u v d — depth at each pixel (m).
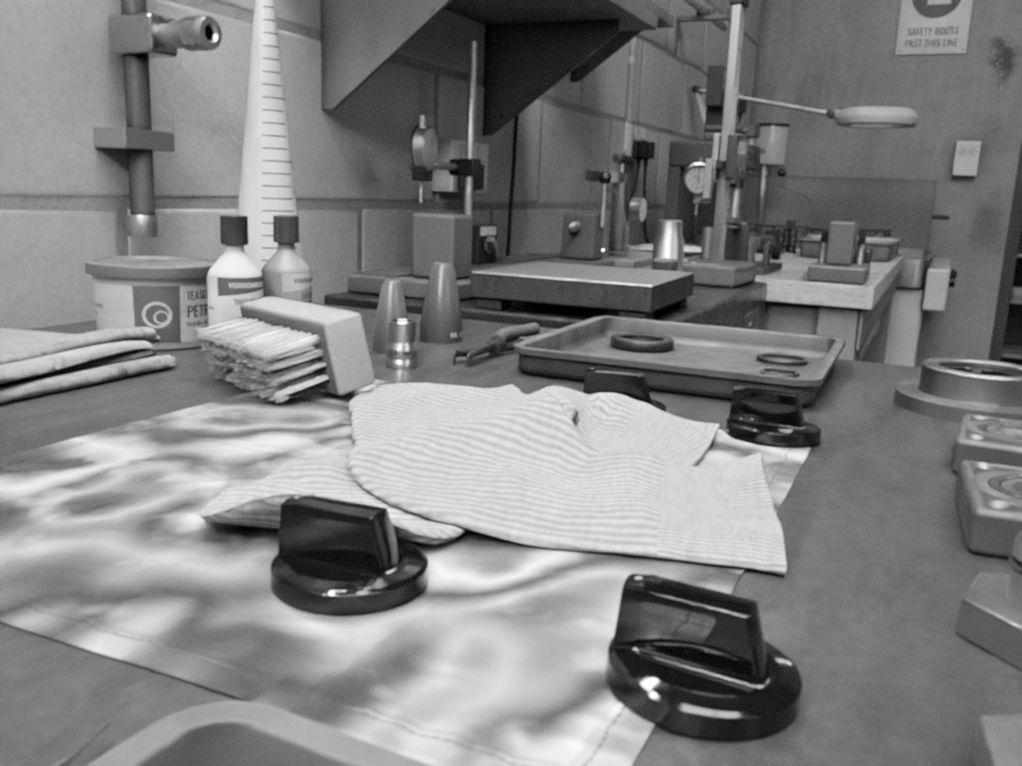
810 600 0.293
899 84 3.223
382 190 1.268
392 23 1.062
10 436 0.440
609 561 0.316
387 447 0.388
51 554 0.303
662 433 0.472
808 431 0.476
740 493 0.369
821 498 0.395
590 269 1.064
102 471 0.391
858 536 0.352
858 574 0.315
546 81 1.450
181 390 0.549
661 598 0.233
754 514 0.350
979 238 3.198
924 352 3.338
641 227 2.379
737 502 0.363
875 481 0.423
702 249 1.861
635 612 0.236
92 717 0.214
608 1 1.261
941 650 0.263
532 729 0.215
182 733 0.173
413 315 0.913
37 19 0.768
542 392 0.440
